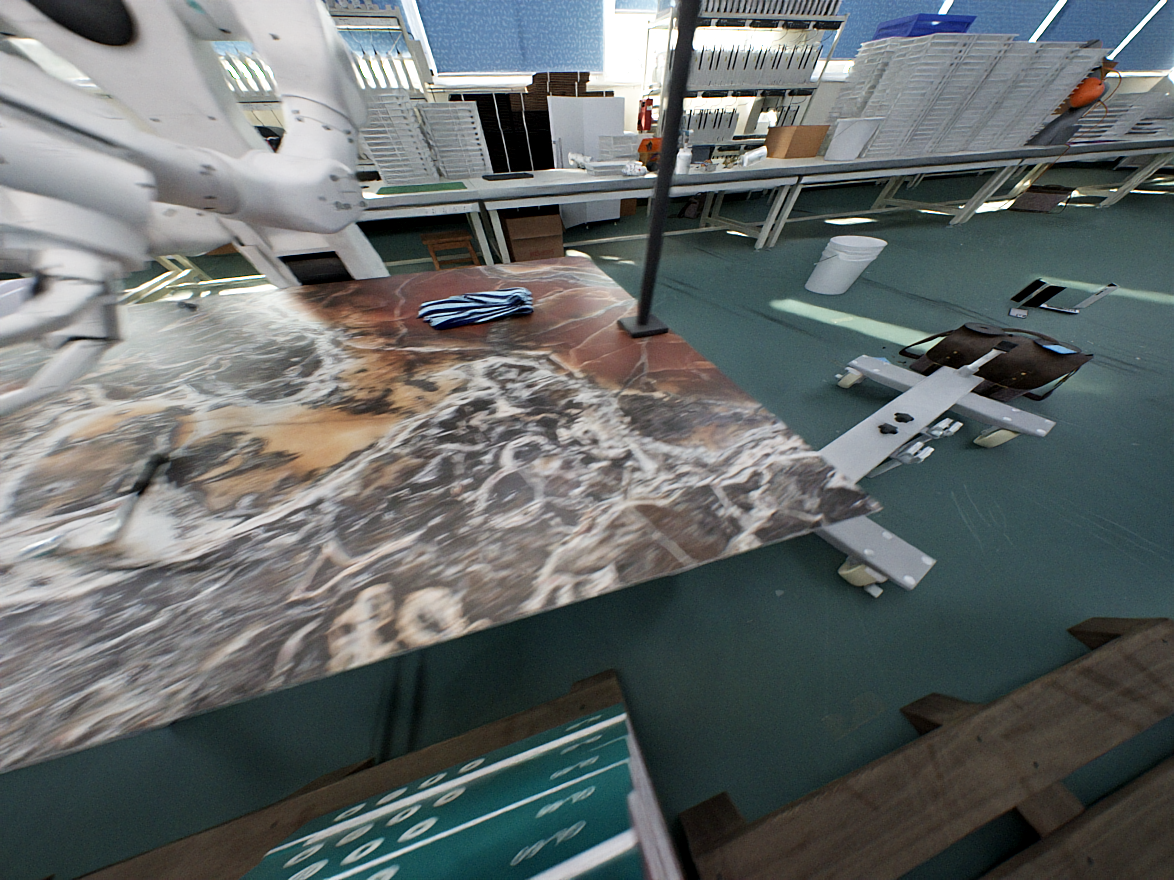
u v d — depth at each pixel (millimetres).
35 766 605
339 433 332
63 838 541
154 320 561
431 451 309
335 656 189
